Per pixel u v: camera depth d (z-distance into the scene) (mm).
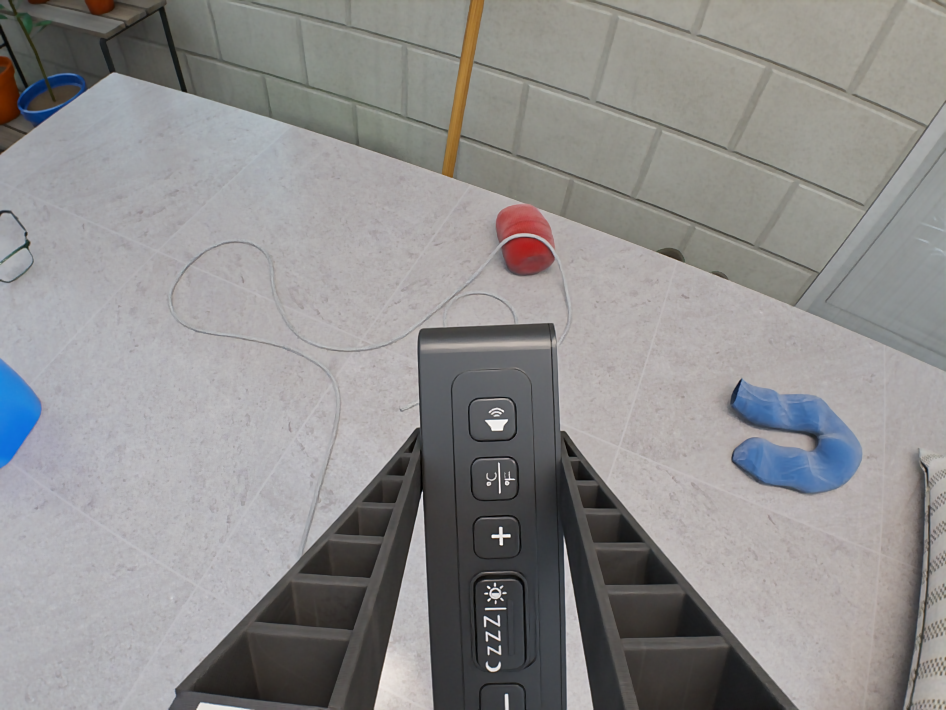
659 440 592
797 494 567
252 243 695
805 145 1046
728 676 96
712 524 544
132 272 660
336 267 688
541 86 1207
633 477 566
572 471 167
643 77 1096
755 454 566
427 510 178
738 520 548
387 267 694
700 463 580
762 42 946
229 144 807
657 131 1169
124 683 420
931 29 795
